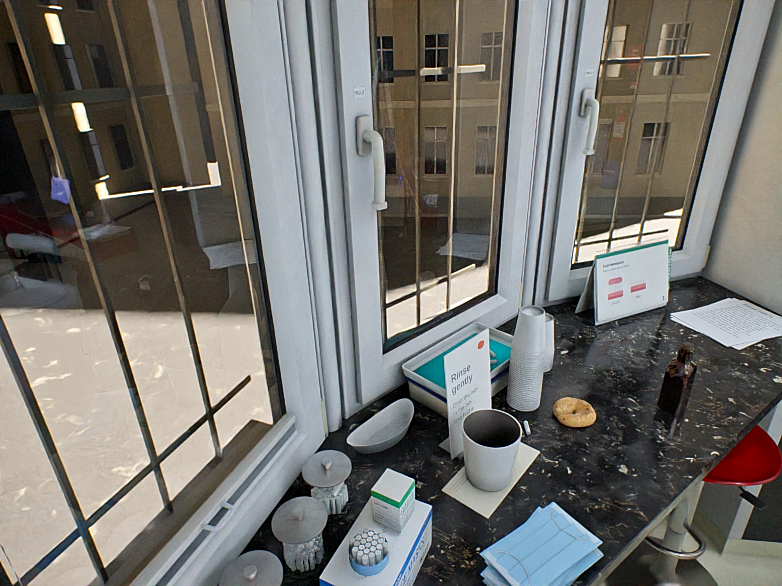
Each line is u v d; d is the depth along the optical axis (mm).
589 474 1017
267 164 769
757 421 1178
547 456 1064
